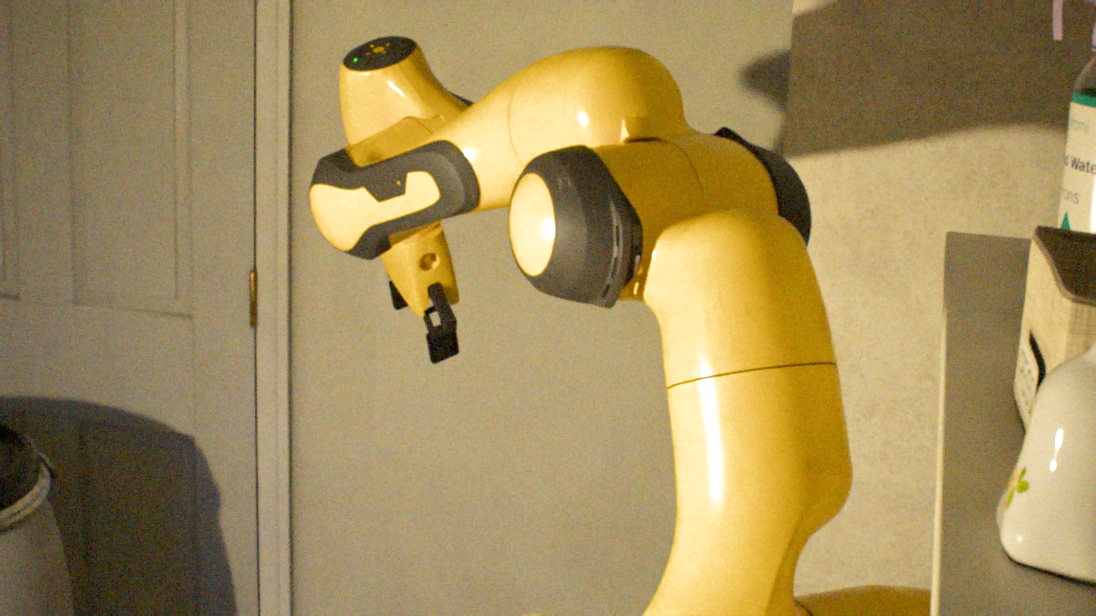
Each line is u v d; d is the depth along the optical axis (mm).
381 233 1339
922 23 1405
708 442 958
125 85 2544
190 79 2515
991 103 1407
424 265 1570
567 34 2350
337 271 2527
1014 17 1385
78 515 2756
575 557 2542
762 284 963
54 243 2641
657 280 1010
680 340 979
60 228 2632
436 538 2594
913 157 1435
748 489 942
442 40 2398
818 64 1436
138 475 2707
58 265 2649
